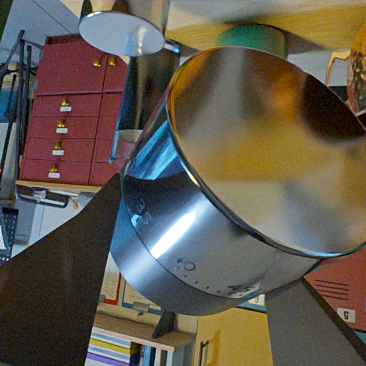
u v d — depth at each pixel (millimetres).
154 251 116
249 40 383
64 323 62
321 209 98
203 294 119
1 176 2457
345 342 117
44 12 1839
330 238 94
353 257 1368
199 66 111
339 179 106
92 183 1755
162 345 1655
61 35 2044
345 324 126
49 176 1860
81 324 64
